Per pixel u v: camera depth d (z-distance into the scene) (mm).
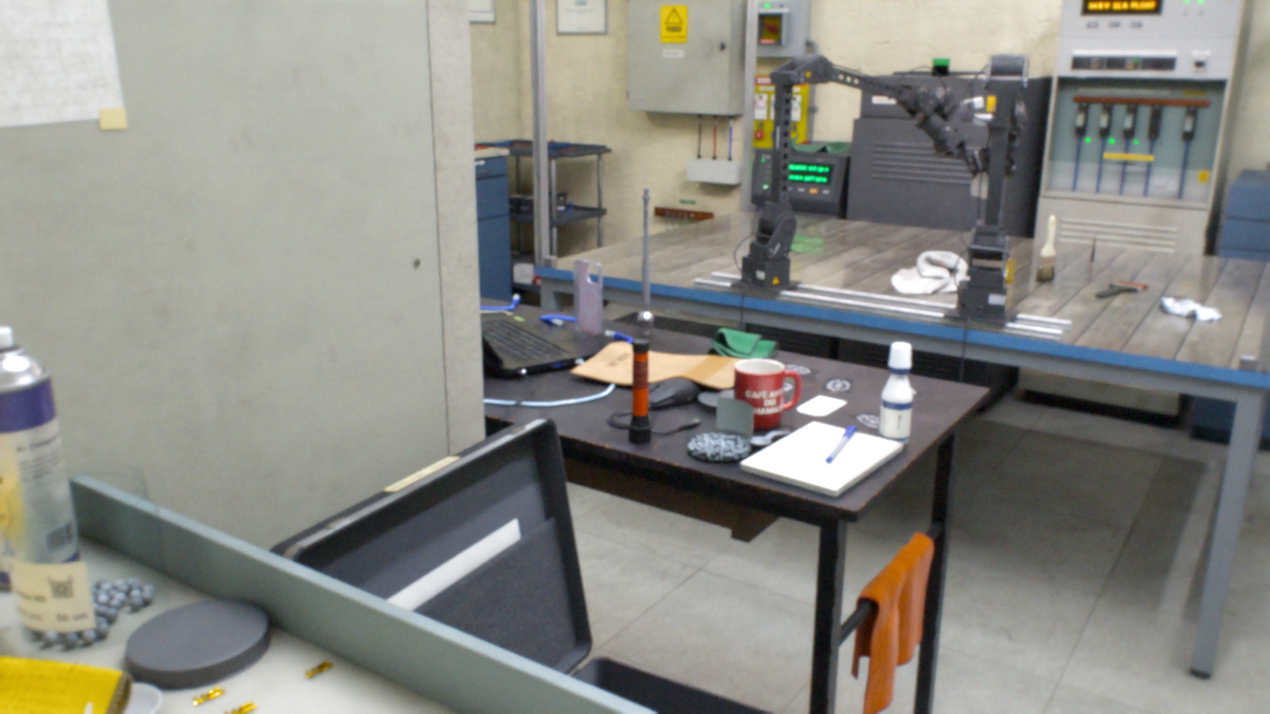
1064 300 2626
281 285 1068
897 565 1663
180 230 964
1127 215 3638
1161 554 2814
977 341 2341
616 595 2583
